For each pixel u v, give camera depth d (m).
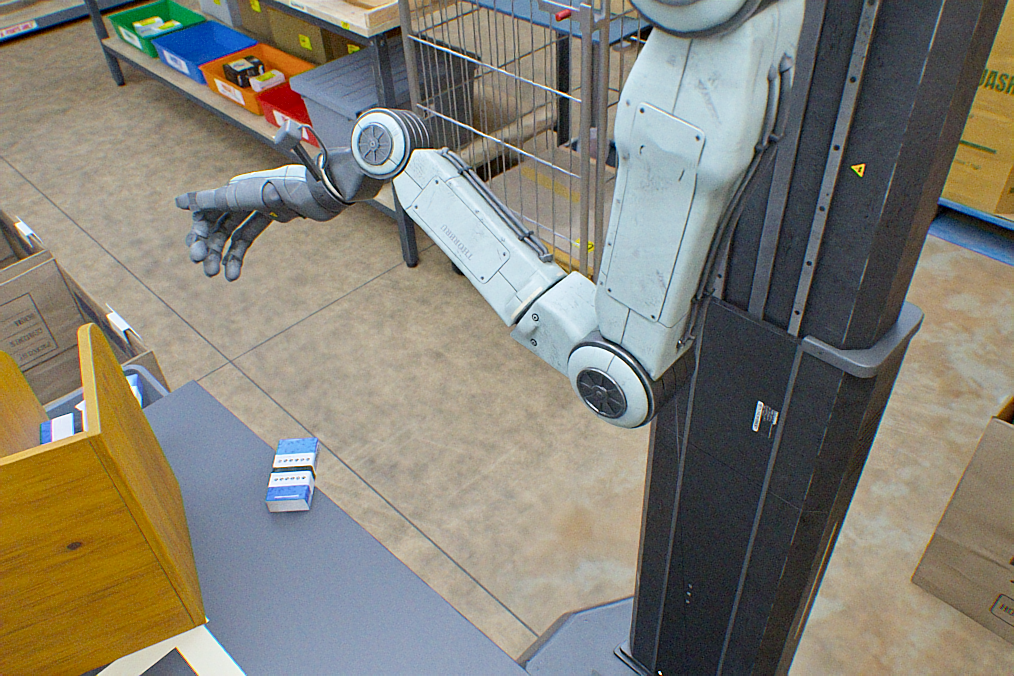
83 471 0.780
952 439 2.174
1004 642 1.755
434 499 2.112
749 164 0.592
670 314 0.689
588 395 0.796
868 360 0.793
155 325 2.697
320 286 2.810
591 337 0.775
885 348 0.805
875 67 0.643
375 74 2.408
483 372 2.454
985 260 2.736
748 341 0.880
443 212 0.841
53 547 0.819
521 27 4.448
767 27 0.516
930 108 0.639
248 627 0.980
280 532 1.080
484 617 1.858
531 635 1.820
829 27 0.653
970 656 1.736
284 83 3.268
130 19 3.969
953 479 2.079
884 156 0.674
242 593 1.015
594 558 1.959
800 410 0.877
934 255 2.770
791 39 0.550
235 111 3.307
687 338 0.733
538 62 4.097
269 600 1.006
